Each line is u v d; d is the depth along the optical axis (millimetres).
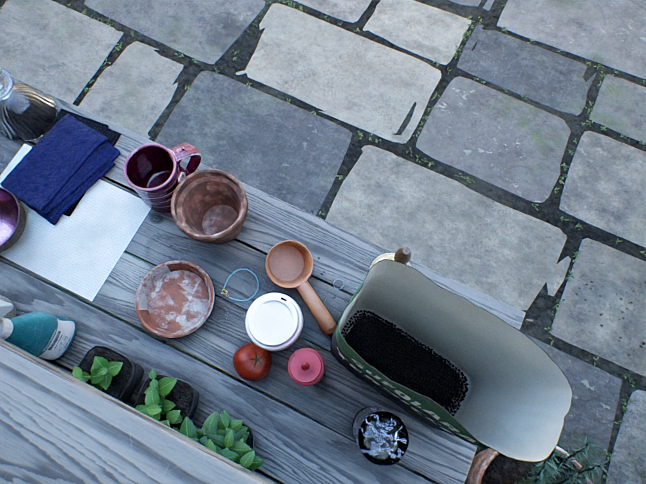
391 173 1850
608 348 1664
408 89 1957
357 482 769
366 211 1805
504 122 1915
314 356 656
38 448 401
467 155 1873
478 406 717
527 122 1915
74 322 833
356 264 871
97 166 907
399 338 823
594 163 1865
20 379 416
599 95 1952
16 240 848
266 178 1841
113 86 1955
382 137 1895
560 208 1812
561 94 1952
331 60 1996
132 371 813
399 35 2032
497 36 2031
